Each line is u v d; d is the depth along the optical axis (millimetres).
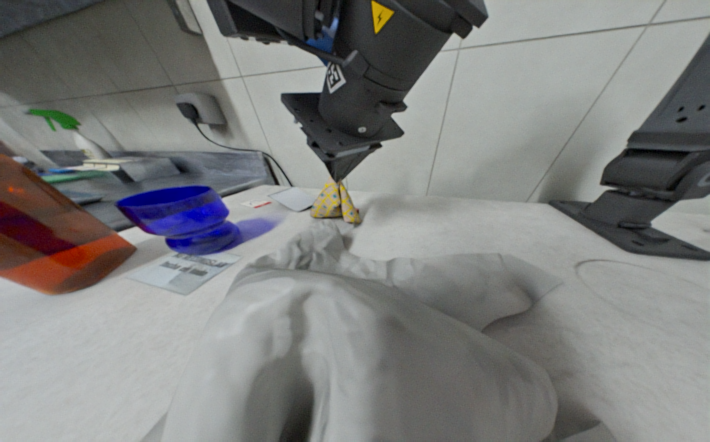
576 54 292
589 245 238
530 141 382
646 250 213
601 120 334
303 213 351
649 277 186
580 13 266
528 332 139
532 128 367
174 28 418
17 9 458
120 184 554
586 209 293
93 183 574
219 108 517
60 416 102
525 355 125
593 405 102
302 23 91
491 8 284
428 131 420
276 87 444
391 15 83
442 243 249
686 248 213
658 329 139
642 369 116
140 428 98
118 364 125
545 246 238
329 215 306
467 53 323
